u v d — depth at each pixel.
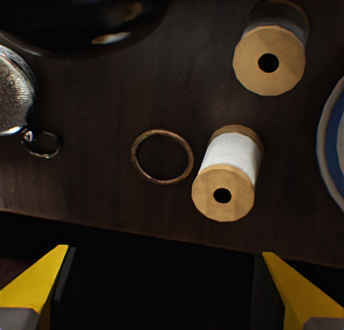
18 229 0.438
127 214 0.352
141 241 0.433
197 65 0.301
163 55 0.302
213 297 0.390
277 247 0.342
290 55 0.246
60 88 0.322
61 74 0.318
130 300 0.385
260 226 0.338
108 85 0.316
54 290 0.149
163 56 0.303
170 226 0.350
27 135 0.330
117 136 0.329
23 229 0.439
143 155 0.331
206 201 0.286
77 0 0.191
